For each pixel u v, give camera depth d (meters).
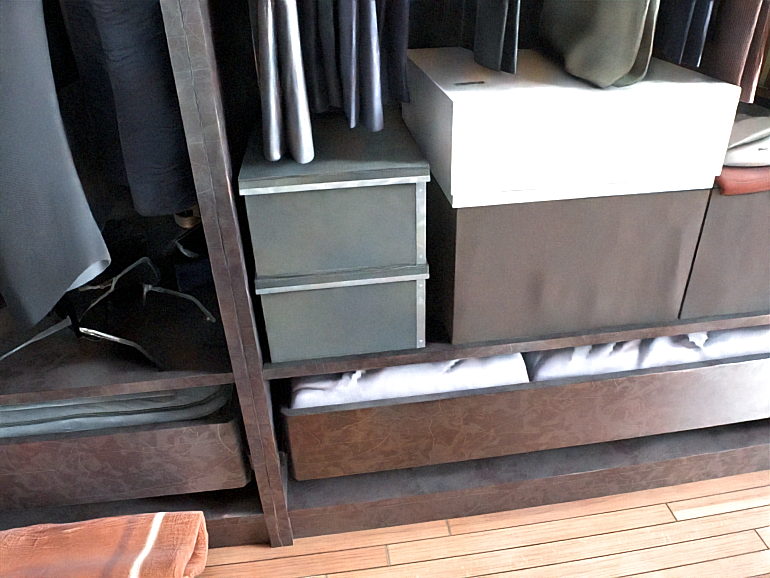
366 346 0.806
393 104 1.194
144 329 0.877
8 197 0.555
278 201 0.683
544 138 0.683
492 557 0.944
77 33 0.675
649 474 1.023
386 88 0.759
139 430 0.822
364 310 0.776
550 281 0.791
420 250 0.738
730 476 1.063
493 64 0.663
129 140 0.668
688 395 0.931
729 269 0.822
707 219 0.775
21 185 0.556
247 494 0.959
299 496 0.953
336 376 0.861
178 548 0.777
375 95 0.658
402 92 0.738
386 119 0.854
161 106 0.654
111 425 0.844
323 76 0.765
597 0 0.733
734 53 0.696
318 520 0.966
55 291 0.613
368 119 0.674
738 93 0.687
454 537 0.979
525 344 0.825
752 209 0.776
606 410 0.921
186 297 0.891
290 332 0.778
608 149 0.701
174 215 1.200
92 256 0.613
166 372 0.787
